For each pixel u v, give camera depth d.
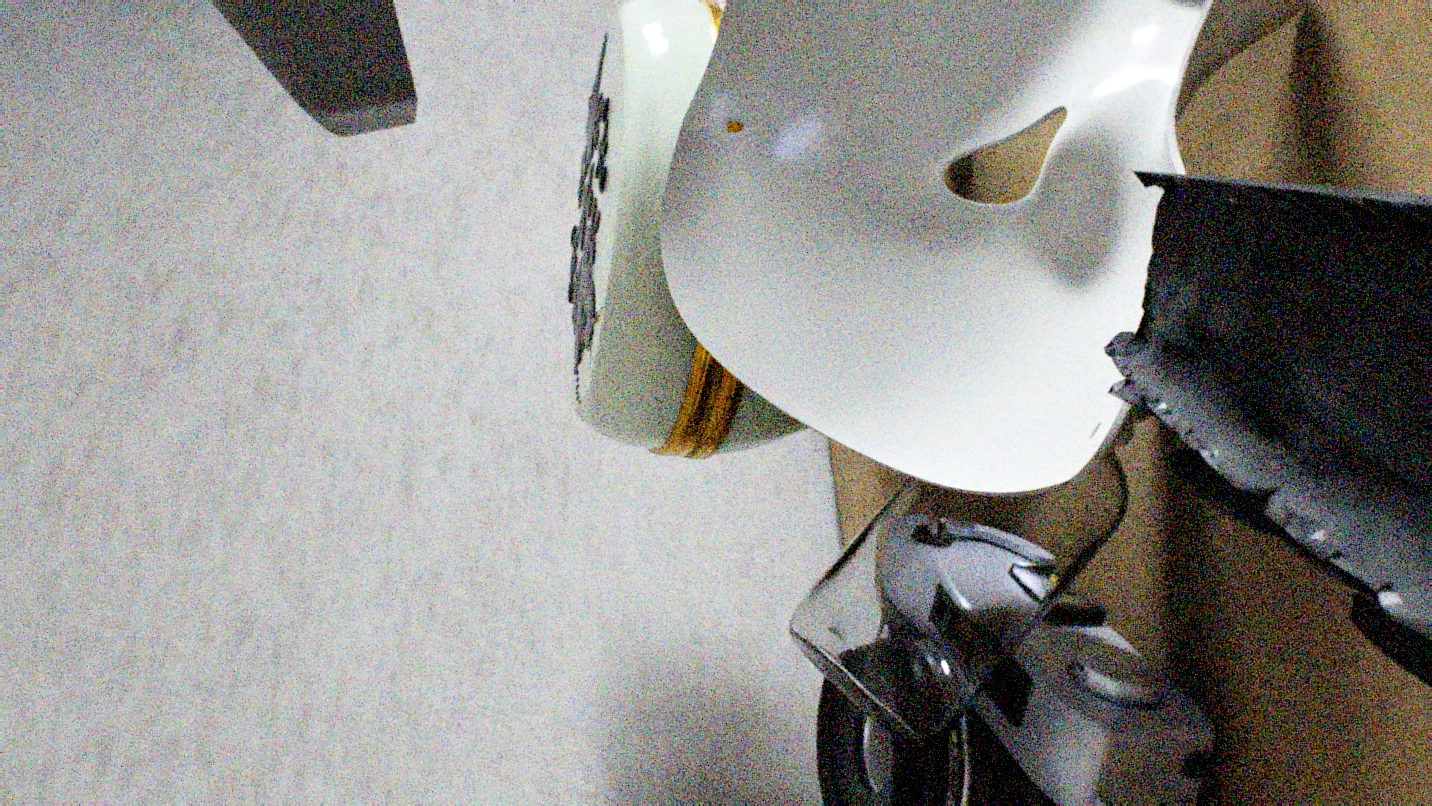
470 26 0.575
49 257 0.416
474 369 0.439
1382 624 0.094
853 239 0.263
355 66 0.156
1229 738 0.211
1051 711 0.212
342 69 0.156
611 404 0.293
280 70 0.154
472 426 0.422
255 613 0.354
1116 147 0.212
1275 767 0.199
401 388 0.423
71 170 0.445
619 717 0.366
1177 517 0.233
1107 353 0.124
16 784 0.307
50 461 0.367
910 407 0.236
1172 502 0.235
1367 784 0.180
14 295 0.402
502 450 0.419
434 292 0.457
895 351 0.246
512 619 0.377
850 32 0.280
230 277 0.434
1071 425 0.186
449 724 0.350
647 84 0.290
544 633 0.378
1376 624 0.094
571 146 0.538
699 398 0.287
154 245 0.433
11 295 0.402
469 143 0.519
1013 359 0.225
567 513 0.409
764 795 0.364
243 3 0.149
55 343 0.395
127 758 0.318
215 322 0.419
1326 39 0.208
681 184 0.275
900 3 0.276
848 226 0.265
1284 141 0.216
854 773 0.266
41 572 0.344
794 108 0.280
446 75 0.545
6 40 0.479
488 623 0.374
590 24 0.605
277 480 0.385
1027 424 0.204
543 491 0.412
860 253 0.261
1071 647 0.232
